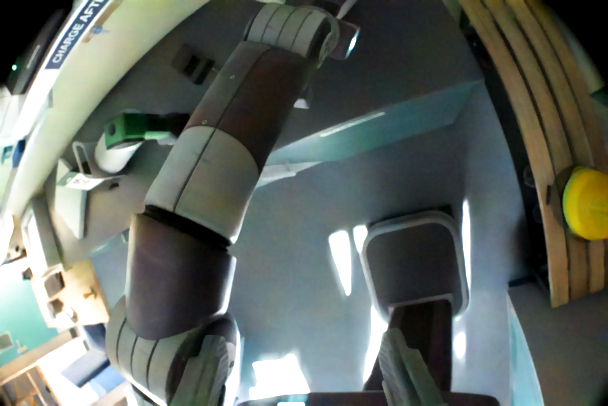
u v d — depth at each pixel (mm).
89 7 198
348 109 481
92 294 1268
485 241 1238
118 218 786
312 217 1539
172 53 583
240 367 2001
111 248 1298
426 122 864
